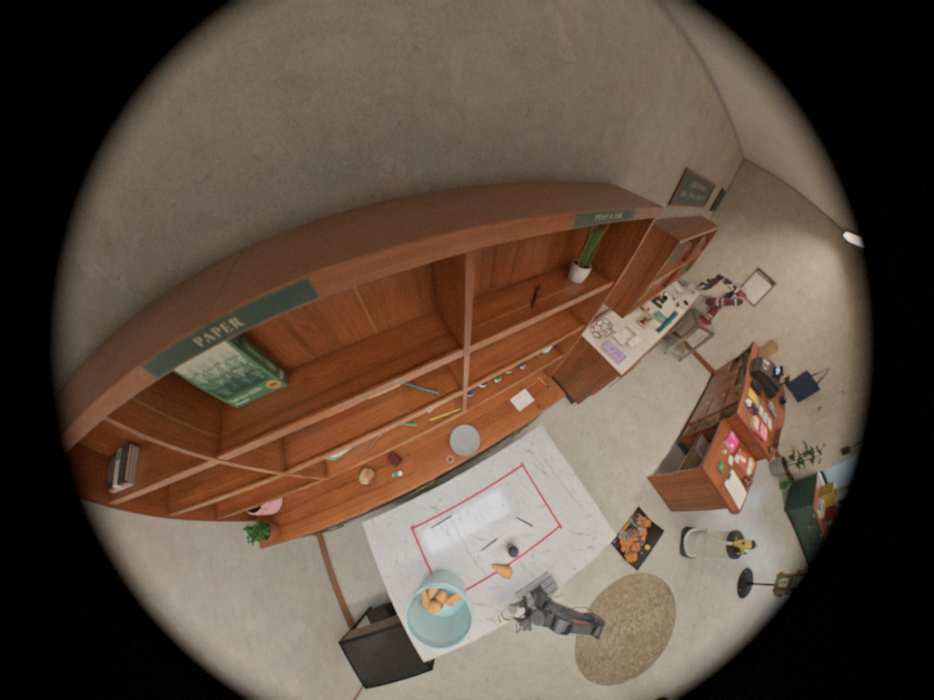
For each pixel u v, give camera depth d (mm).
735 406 1362
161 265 209
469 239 298
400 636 722
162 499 389
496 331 632
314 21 107
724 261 1859
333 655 618
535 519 1028
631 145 536
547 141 436
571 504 1065
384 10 132
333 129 253
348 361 562
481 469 1214
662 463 1794
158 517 329
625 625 885
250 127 181
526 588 779
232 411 447
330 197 334
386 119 279
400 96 258
